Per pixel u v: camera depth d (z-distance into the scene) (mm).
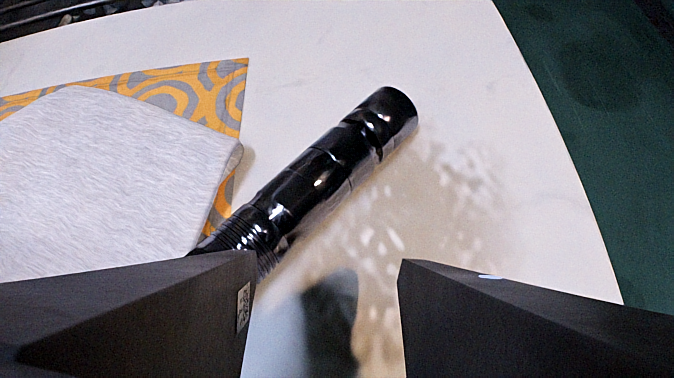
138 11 287
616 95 1351
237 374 92
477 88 219
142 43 262
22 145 172
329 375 145
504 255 166
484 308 55
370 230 176
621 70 1428
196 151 176
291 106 218
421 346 87
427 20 255
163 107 224
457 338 65
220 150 176
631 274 985
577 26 1586
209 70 238
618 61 1458
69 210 170
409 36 246
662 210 1082
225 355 79
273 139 206
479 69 227
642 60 1463
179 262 74
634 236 1045
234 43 252
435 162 193
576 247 165
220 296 74
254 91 226
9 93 249
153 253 165
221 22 267
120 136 182
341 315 157
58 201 170
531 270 161
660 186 1129
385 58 235
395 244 171
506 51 236
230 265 82
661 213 1077
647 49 1505
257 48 248
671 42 1542
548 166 189
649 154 1199
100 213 171
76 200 172
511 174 187
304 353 150
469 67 229
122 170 177
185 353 54
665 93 1355
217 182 173
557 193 180
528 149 195
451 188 184
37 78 254
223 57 245
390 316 156
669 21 1639
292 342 152
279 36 253
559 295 54
